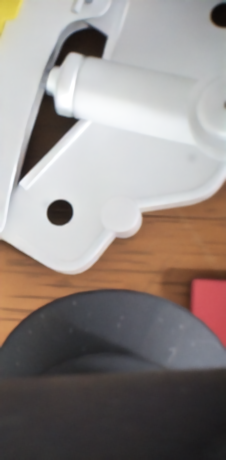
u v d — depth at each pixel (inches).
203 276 8.91
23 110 8.93
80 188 8.87
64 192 8.89
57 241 8.83
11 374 4.60
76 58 8.86
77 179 8.88
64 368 4.30
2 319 9.05
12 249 9.13
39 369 4.50
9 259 9.12
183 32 8.93
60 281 9.04
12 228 8.91
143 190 8.77
